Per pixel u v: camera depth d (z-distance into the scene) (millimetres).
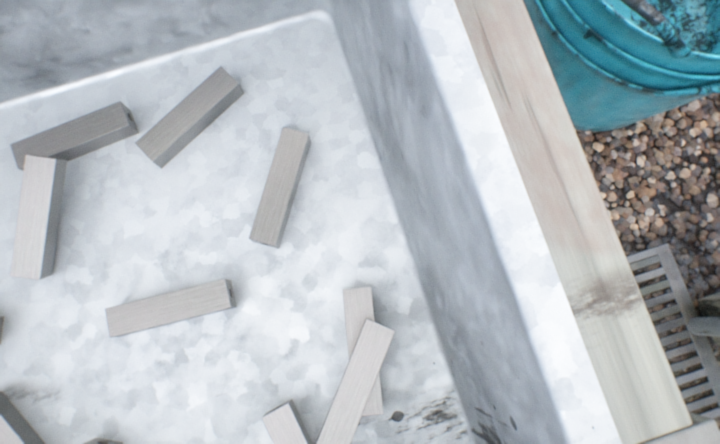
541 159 333
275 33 553
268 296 509
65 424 489
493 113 299
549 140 335
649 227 1160
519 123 337
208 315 506
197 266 513
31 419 490
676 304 1126
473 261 334
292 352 500
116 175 528
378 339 455
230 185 527
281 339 502
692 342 1113
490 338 347
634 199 1165
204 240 517
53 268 513
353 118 538
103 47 508
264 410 492
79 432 488
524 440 340
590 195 330
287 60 548
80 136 509
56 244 516
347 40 516
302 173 529
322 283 511
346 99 542
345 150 533
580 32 844
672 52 758
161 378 496
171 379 496
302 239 518
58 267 513
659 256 1141
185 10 495
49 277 511
